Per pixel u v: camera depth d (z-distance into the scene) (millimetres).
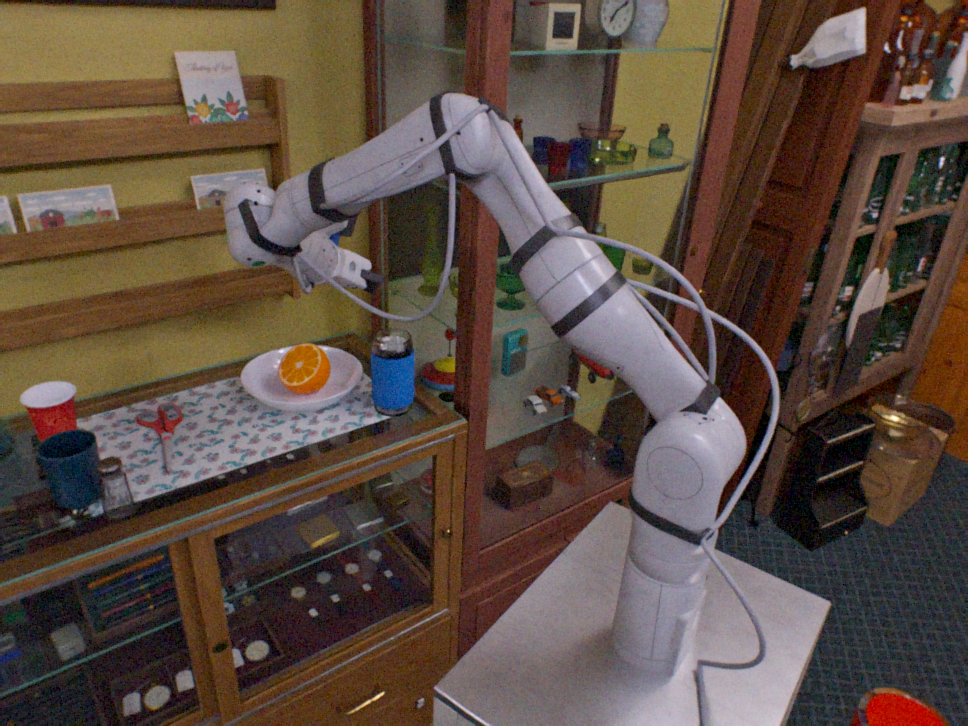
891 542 2550
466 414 1467
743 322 2260
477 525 1621
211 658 1236
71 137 1150
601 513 1110
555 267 748
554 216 776
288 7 1325
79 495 1070
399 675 1575
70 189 1211
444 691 821
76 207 1219
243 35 1299
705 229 1683
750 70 2055
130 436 1268
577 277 744
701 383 769
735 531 2563
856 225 2130
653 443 735
